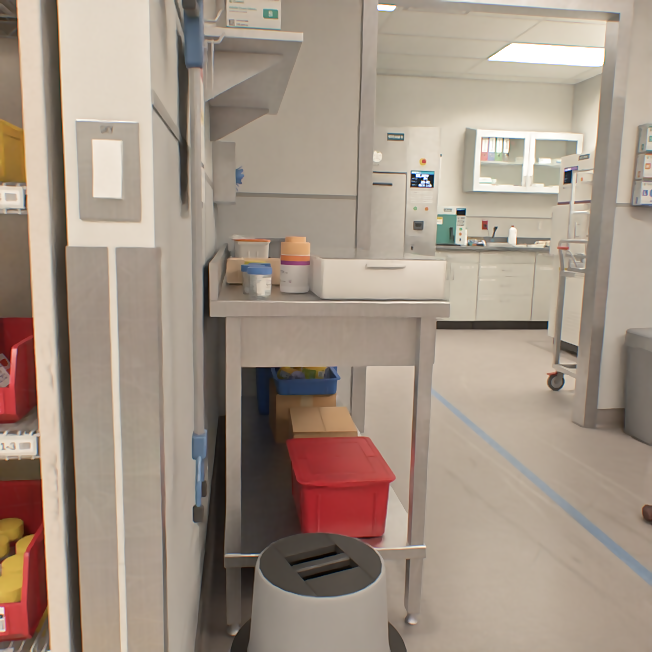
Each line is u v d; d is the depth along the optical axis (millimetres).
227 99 2151
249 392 3272
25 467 1245
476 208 7369
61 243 807
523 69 6660
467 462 2974
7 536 1030
